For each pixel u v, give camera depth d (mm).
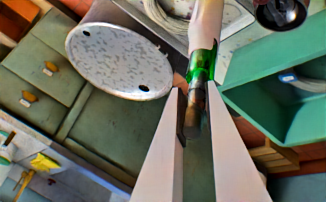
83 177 2128
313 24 674
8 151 1728
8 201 1925
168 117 163
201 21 227
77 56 1301
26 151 1798
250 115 796
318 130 779
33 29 1935
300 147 2571
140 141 2015
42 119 1695
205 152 2312
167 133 154
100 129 1883
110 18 1114
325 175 2474
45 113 1720
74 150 1721
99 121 1904
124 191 1774
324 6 687
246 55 785
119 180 1800
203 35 218
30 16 2050
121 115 2019
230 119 149
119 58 1222
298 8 579
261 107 838
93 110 1913
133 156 1934
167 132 155
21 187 1944
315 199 2412
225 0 751
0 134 1727
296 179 2642
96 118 1901
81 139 1782
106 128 1910
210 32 222
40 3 2110
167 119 162
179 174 143
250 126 2581
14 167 2005
